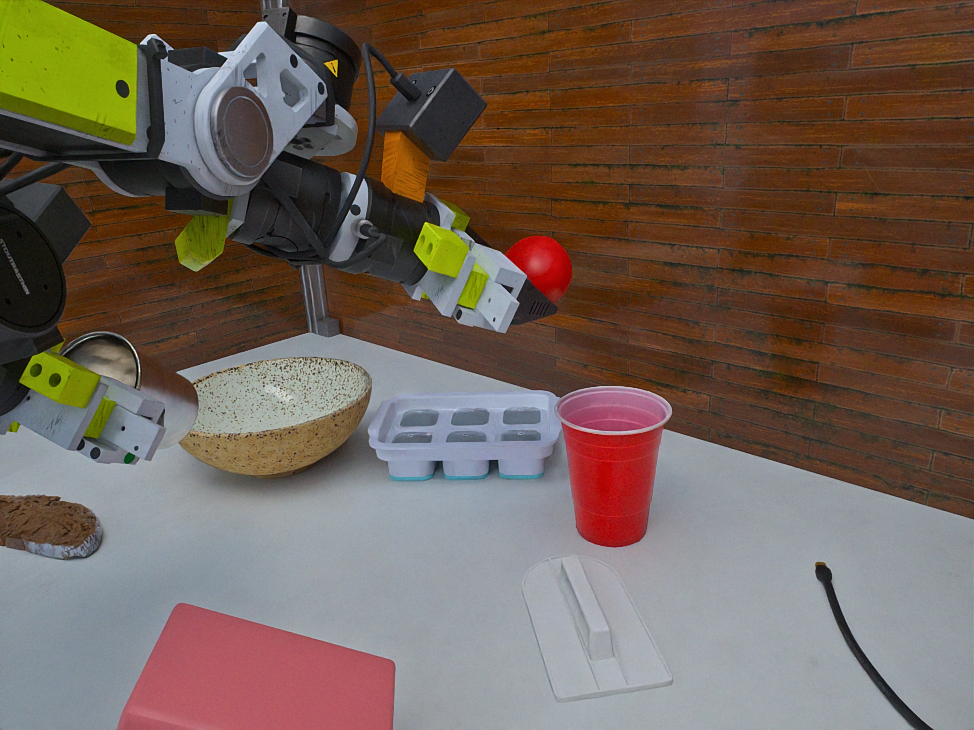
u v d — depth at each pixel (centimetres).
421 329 108.8
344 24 101.0
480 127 88.9
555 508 67.7
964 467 61.7
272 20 41.1
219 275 112.7
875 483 67.5
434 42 90.1
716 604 53.8
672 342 78.5
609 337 84.3
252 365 86.1
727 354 74.3
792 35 61.3
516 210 88.7
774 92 63.7
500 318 41.3
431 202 47.6
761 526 63.1
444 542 63.4
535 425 77.7
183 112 31.1
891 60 56.9
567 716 44.8
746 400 74.3
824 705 44.5
